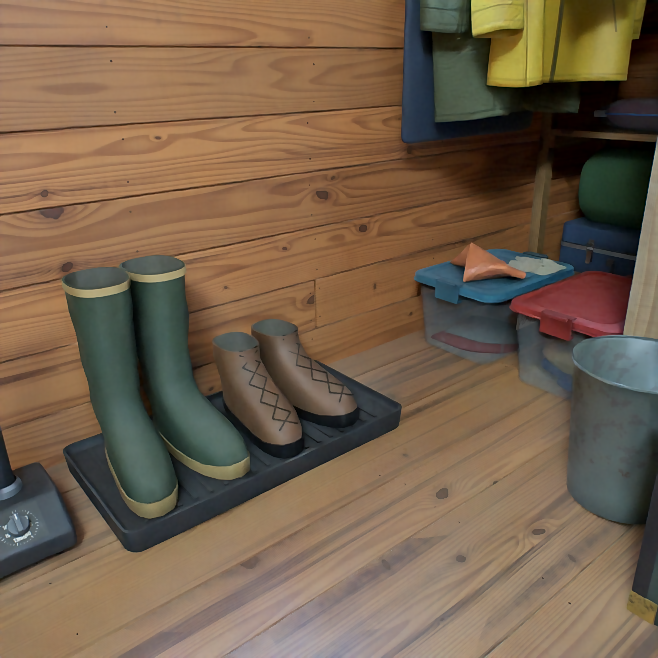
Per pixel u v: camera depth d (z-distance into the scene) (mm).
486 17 1251
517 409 1485
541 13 1285
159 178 1275
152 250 1311
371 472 1264
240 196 1407
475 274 1682
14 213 1127
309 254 1582
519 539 1075
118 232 1254
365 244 1695
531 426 1413
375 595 967
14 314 1173
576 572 1002
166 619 933
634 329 1230
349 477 1250
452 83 1448
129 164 1228
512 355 1765
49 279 1195
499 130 1750
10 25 1036
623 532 1085
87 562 1047
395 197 1716
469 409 1490
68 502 1197
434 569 1014
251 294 1504
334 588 982
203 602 962
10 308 1165
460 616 926
